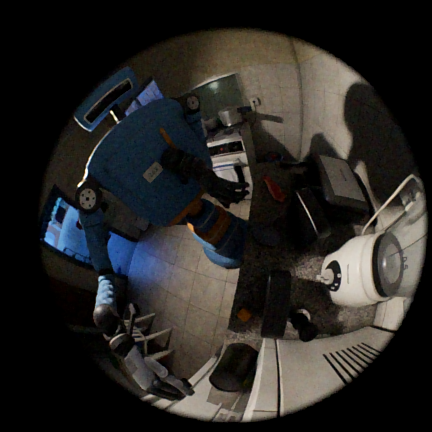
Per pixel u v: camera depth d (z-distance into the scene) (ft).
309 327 0.378
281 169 1.351
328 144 1.476
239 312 0.721
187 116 0.967
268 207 1.153
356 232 0.708
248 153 2.957
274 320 0.398
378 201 0.528
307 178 1.168
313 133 2.033
